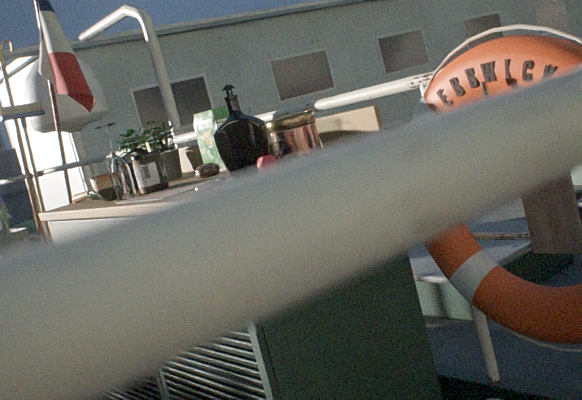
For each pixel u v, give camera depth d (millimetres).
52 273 125
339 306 1650
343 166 168
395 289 1759
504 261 2776
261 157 1663
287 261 150
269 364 1531
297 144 1631
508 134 199
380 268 1733
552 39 1272
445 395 1881
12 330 117
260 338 1521
